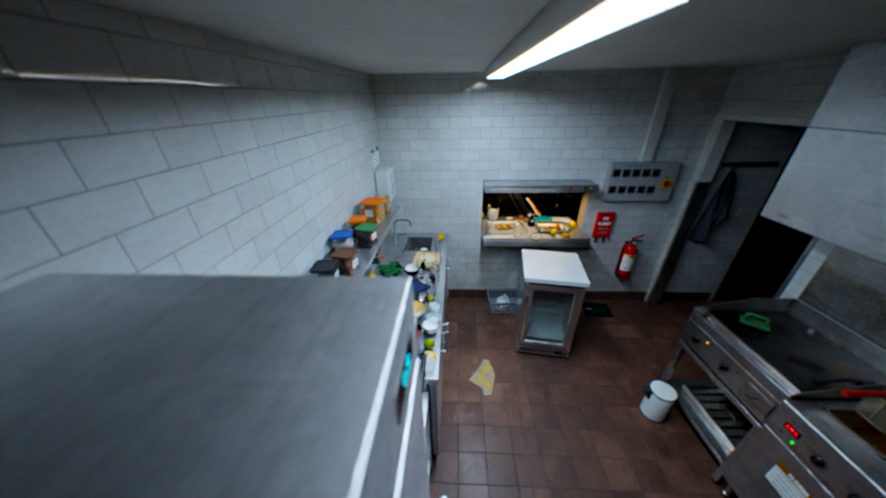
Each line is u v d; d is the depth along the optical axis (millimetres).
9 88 501
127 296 464
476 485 1929
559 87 2590
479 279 3613
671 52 1537
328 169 1749
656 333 3126
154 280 504
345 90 2005
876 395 1187
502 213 6397
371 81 2609
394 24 852
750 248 3296
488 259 3470
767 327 1880
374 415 284
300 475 239
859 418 1439
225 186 971
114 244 657
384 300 444
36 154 534
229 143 986
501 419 2320
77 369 338
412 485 506
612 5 448
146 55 721
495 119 2737
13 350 366
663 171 2816
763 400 1594
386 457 325
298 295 459
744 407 1710
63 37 569
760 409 1609
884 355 1572
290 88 1344
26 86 521
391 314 415
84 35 601
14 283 508
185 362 345
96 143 622
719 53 1609
